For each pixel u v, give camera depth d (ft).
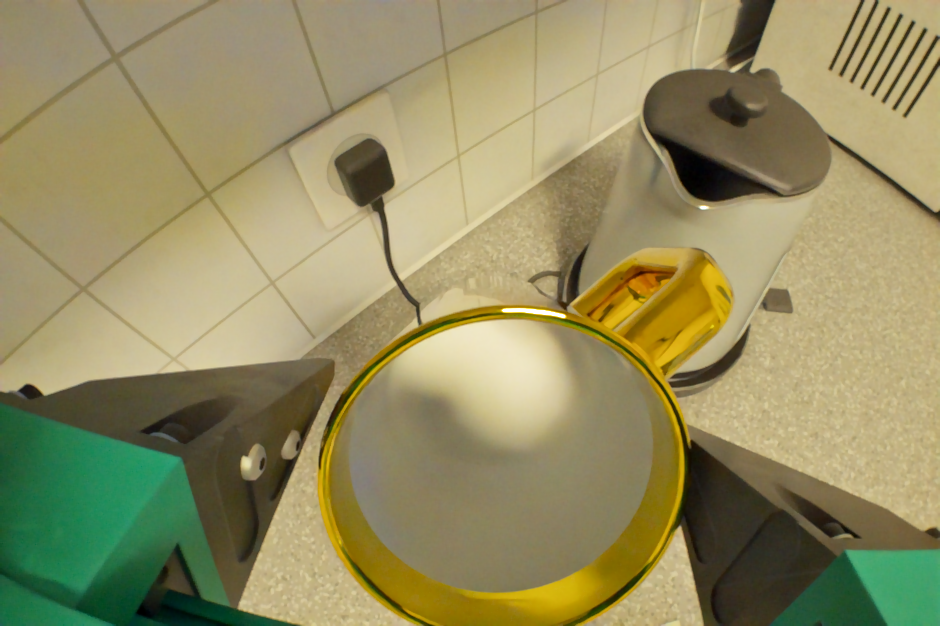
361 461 0.390
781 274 1.429
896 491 1.062
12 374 0.757
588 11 1.230
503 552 0.435
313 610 1.079
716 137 0.731
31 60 0.483
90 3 0.494
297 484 1.239
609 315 0.467
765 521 0.225
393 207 1.285
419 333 0.279
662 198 0.807
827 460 1.133
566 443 0.563
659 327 0.311
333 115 0.949
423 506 0.471
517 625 0.341
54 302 0.751
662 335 0.312
